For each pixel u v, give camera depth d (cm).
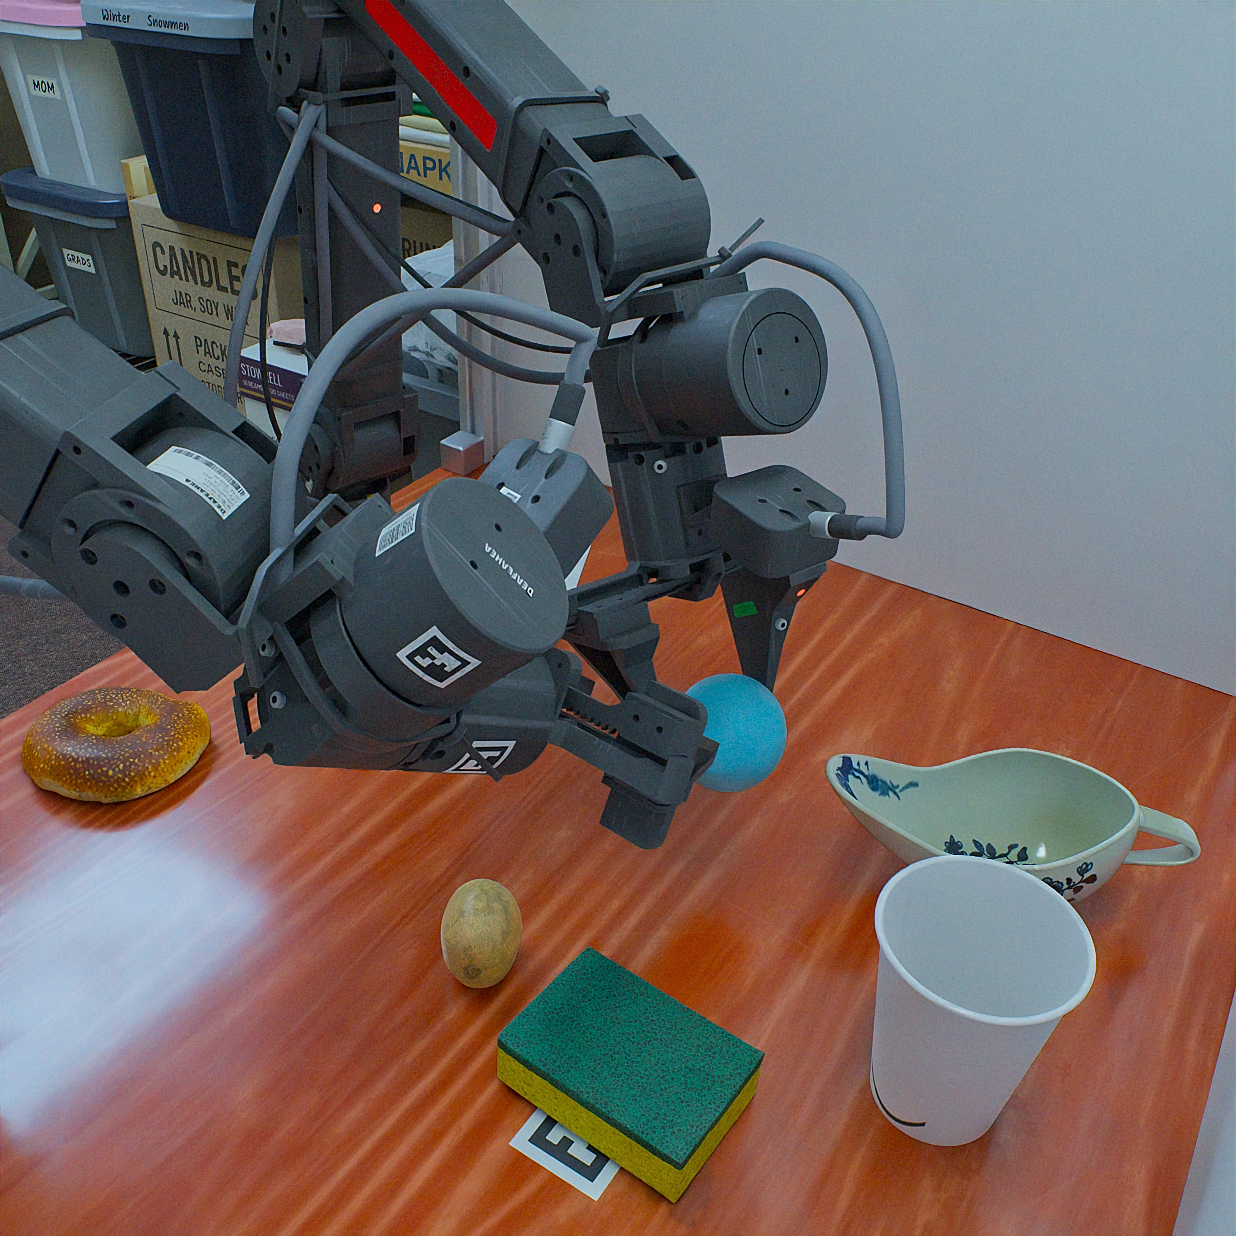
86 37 244.4
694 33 79.5
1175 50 64.6
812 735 75.5
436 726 40.0
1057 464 79.7
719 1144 51.6
